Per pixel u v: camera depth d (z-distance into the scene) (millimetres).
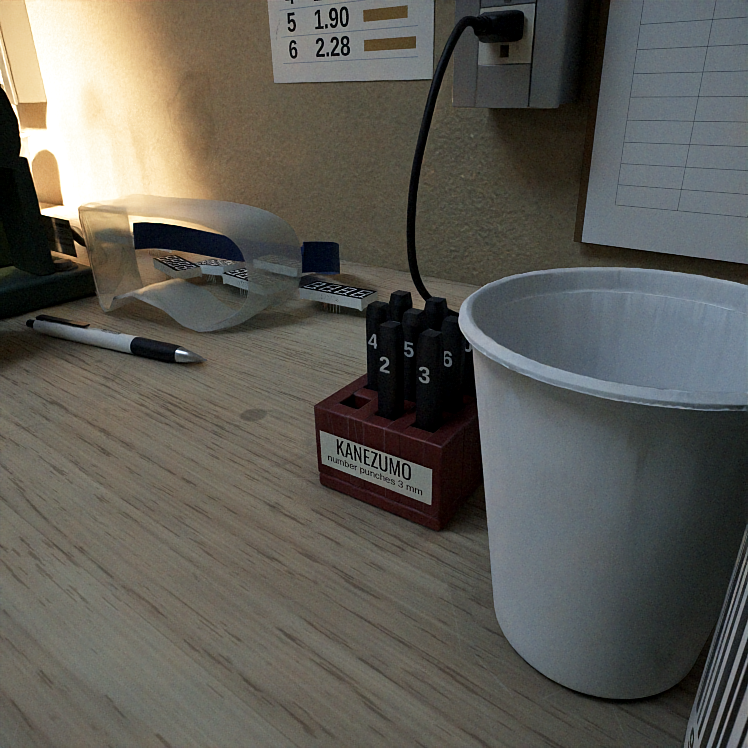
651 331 167
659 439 106
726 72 317
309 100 503
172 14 567
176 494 227
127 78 641
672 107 338
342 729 143
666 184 353
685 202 350
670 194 354
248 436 264
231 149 580
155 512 217
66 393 304
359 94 471
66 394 303
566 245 411
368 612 174
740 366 152
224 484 232
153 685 154
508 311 160
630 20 335
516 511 134
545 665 150
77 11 654
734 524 117
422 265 490
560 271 166
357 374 319
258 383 311
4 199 416
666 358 167
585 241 394
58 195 818
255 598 180
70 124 739
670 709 146
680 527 115
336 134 498
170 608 177
